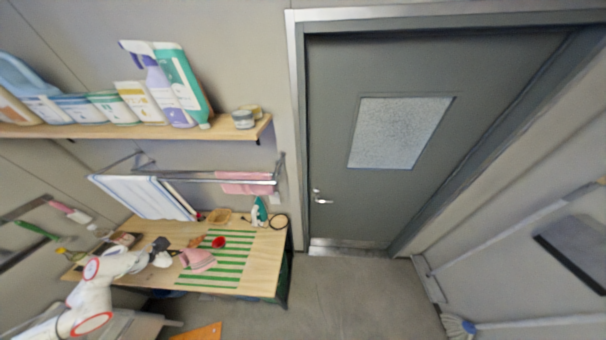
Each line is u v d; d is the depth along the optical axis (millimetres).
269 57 552
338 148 888
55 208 901
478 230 1039
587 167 629
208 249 1027
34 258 838
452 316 1170
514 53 561
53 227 896
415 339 1236
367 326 1300
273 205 1180
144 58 439
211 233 1120
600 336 589
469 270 1090
